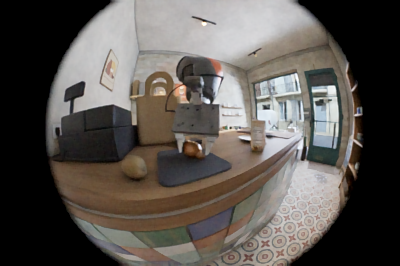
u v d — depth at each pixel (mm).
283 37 889
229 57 2254
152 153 287
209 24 1046
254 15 625
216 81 264
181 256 105
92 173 98
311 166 1072
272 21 601
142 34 968
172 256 92
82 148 120
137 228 68
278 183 271
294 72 1543
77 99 220
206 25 1075
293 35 663
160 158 236
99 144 157
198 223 117
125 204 75
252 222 236
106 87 619
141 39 1101
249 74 2926
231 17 810
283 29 664
